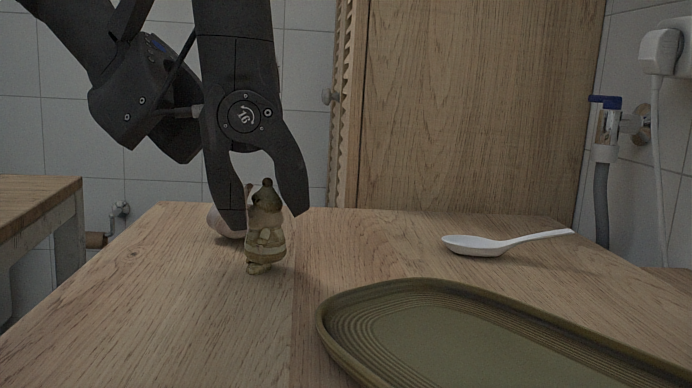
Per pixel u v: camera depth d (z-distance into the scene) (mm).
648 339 402
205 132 420
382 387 287
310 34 1306
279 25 1296
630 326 423
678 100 610
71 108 1305
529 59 774
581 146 808
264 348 356
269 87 433
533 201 822
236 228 454
